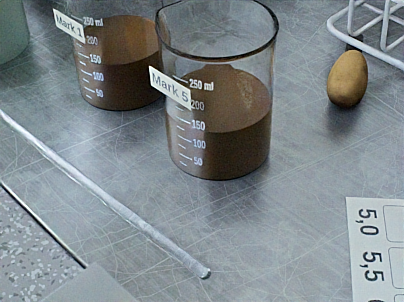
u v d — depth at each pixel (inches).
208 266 13.59
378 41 19.84
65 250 14.28
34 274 13.52
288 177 15.49
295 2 21.73
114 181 15.55
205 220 14.55
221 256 13.78
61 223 14.59
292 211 14.68
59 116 17.47
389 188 15.12
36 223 14.63
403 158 15.87
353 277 13.16
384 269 13.27
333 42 19.83
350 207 14.61
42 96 18.17
